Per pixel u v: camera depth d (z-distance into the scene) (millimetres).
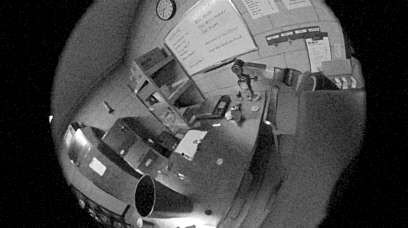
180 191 603
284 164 923
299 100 112
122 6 494
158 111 2719
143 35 1083
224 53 870
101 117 1587
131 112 2175
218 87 1236
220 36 760
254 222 674
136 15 825
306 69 572
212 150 761
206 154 762
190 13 675
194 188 579
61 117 522
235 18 586
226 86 1167
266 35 587
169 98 1123
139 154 1575
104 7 287
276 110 715
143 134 2363
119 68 1906
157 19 827
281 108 697
